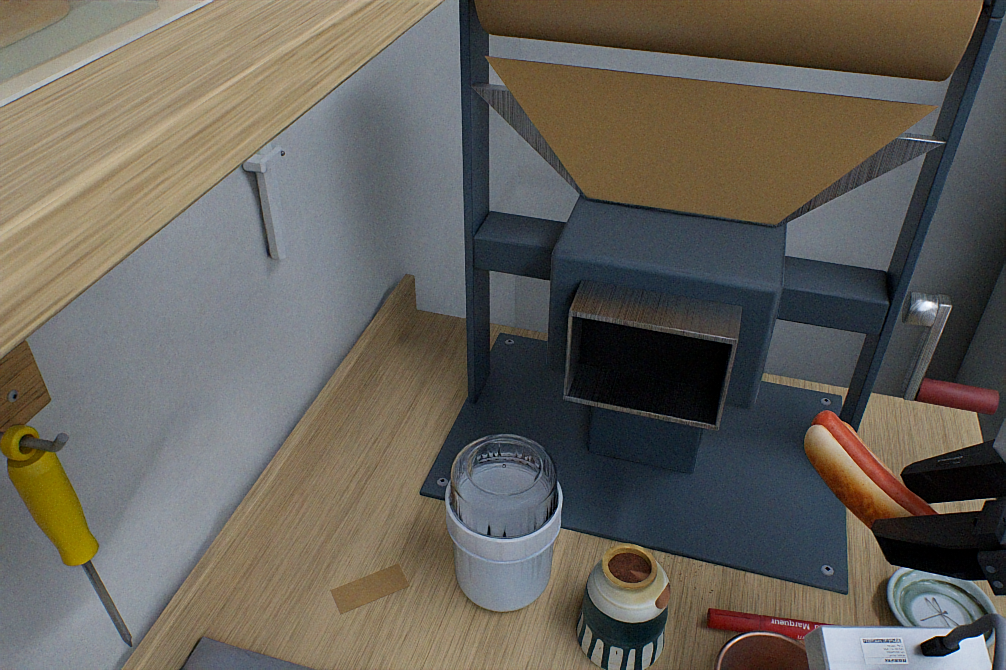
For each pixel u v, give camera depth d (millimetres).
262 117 205
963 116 681
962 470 562
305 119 840
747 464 948
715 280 718
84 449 615
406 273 1195
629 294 736
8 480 550
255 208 780
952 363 1679
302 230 875
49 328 561
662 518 885
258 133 205
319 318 951
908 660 447
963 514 512
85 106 179
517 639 777
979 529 481
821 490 918
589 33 709
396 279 1161
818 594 819
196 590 750
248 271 788
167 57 203
